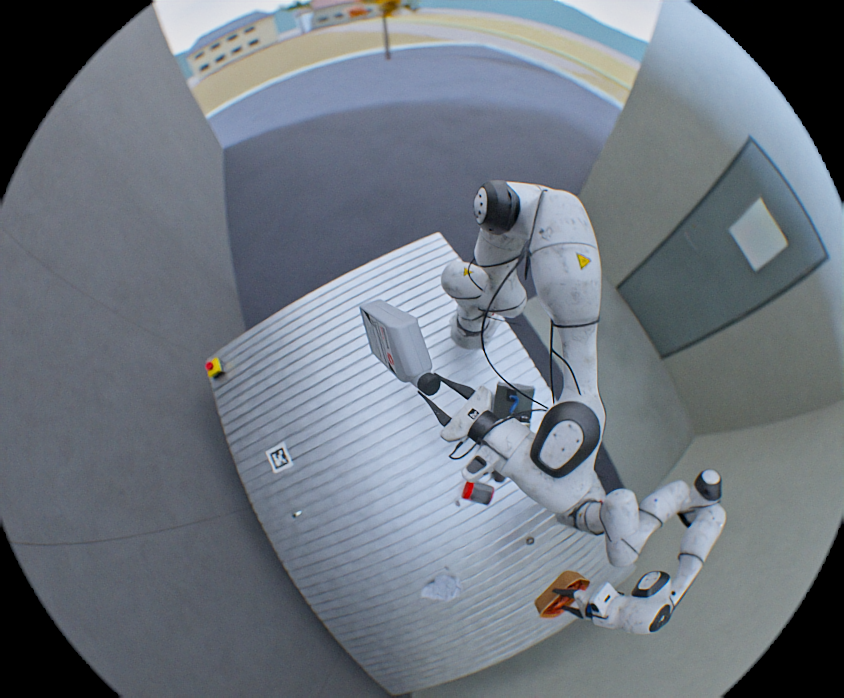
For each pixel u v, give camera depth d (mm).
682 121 663
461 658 695
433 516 893
